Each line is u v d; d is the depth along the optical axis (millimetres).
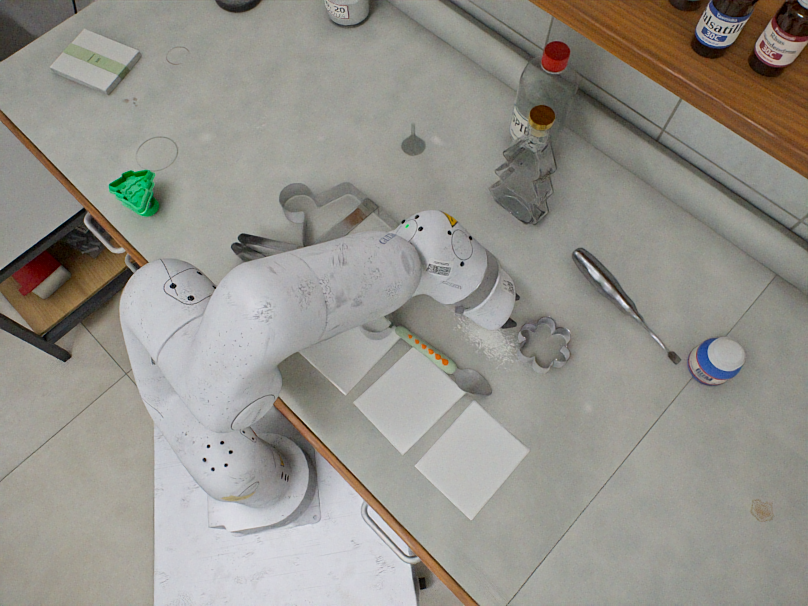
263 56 983
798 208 734
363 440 743
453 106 936
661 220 851
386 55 978
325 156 905
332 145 913
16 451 1602
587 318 797
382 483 723
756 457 725
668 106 768
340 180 888
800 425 738
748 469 720
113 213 875
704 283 813
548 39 837
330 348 789
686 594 671
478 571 684
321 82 960
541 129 685
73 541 1514
